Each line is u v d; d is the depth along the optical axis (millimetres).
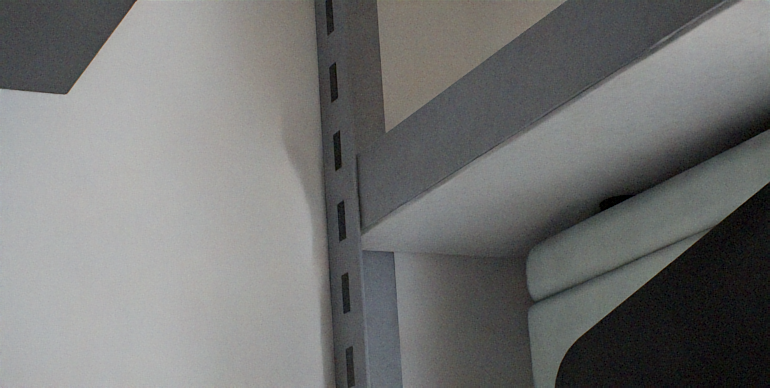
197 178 789
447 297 835
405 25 872
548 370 745
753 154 616
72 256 748
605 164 690
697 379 78
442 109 704
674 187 664
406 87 861
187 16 813
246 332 777
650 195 680
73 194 757
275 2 839
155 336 756
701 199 644
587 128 638
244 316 779
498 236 801
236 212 793
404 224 765
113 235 761
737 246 78
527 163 680
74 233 752
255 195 801
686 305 80
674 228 662
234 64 817
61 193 755
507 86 651
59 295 740
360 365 761
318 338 794
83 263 750
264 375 775
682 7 543
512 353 843
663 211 668
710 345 78
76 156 764
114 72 785
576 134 645
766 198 78
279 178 810
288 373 781
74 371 733
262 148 810
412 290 826
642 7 565
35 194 749
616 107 615
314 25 846
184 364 758
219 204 790
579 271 727
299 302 795
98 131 772
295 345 787
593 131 643
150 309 758
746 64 577
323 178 821
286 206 807
